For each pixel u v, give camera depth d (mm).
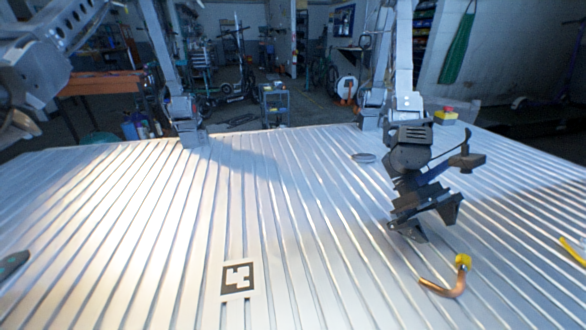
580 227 503
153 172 727
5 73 243
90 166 765
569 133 3122
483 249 455
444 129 1027
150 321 357
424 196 401
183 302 370
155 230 509
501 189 636
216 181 681
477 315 348
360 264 428
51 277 411
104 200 604
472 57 3096
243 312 356
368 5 4033
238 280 402
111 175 726
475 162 326
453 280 398
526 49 3245
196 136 868
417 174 424
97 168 753
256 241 478
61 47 342
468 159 329
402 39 526
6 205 591
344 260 446
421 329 333
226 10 10220
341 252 458
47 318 351
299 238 492
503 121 2932
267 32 10046
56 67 305
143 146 901
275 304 366
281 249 474
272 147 881
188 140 866
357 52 4068
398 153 384
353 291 383
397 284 405
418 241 402
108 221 535
